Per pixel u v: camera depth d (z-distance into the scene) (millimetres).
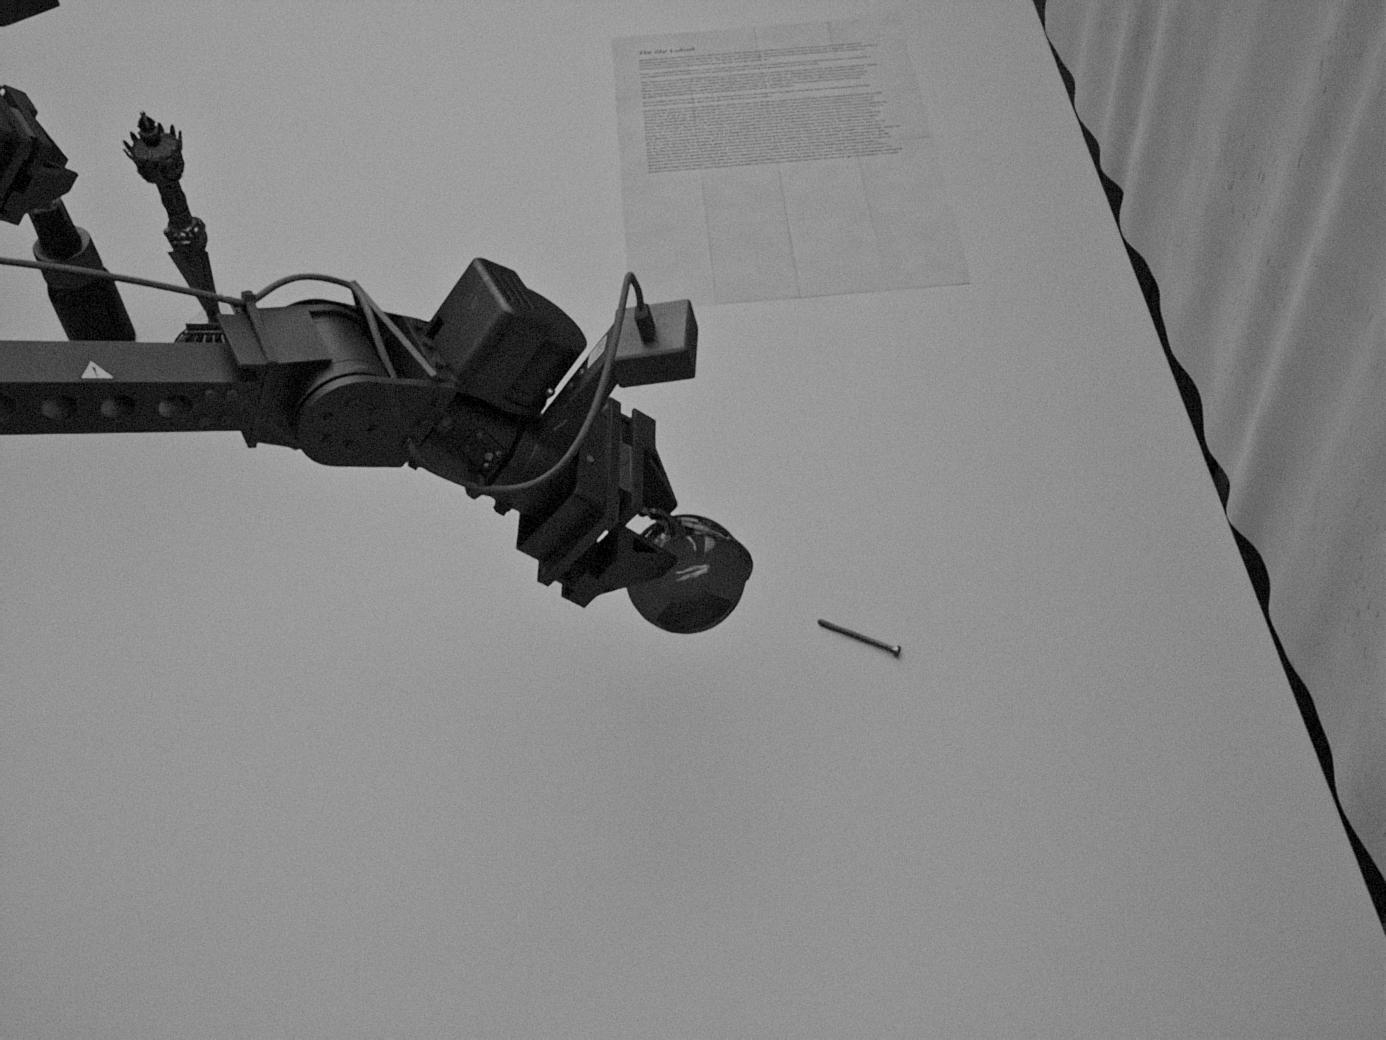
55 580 1230
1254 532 1199
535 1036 982
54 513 1275
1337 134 1007
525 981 1005
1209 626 1160
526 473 911
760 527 1237
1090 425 1292
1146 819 1061
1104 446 1277
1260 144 1135
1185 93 1275
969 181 1499
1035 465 1267
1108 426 1291
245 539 1250
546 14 1707
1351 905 1017
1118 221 1936
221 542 1249
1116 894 1027
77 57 1688
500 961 1014
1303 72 1054
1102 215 1459
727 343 1371
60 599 1218
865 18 1678
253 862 1067
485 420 897
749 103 1590
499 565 1223
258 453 1309
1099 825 1060
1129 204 1413
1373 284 975
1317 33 1026
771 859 1053
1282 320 1119
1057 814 1066
